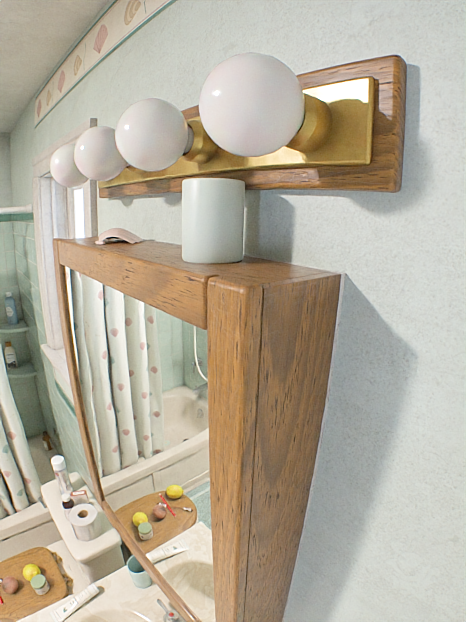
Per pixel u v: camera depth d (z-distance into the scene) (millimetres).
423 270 265
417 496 298
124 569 937
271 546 366
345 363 339
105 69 618
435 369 271
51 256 1241
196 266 321
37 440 2139
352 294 320
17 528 1460
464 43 196
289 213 355
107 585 871
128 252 411
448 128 225
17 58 781
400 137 241
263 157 327
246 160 344
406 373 292
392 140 241
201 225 328
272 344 266
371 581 354
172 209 511
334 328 330
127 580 900
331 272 318
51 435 2073
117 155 423
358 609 377
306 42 292
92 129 407
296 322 282
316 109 250
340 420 355
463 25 192
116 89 591
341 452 361
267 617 443
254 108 202
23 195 1441
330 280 304
